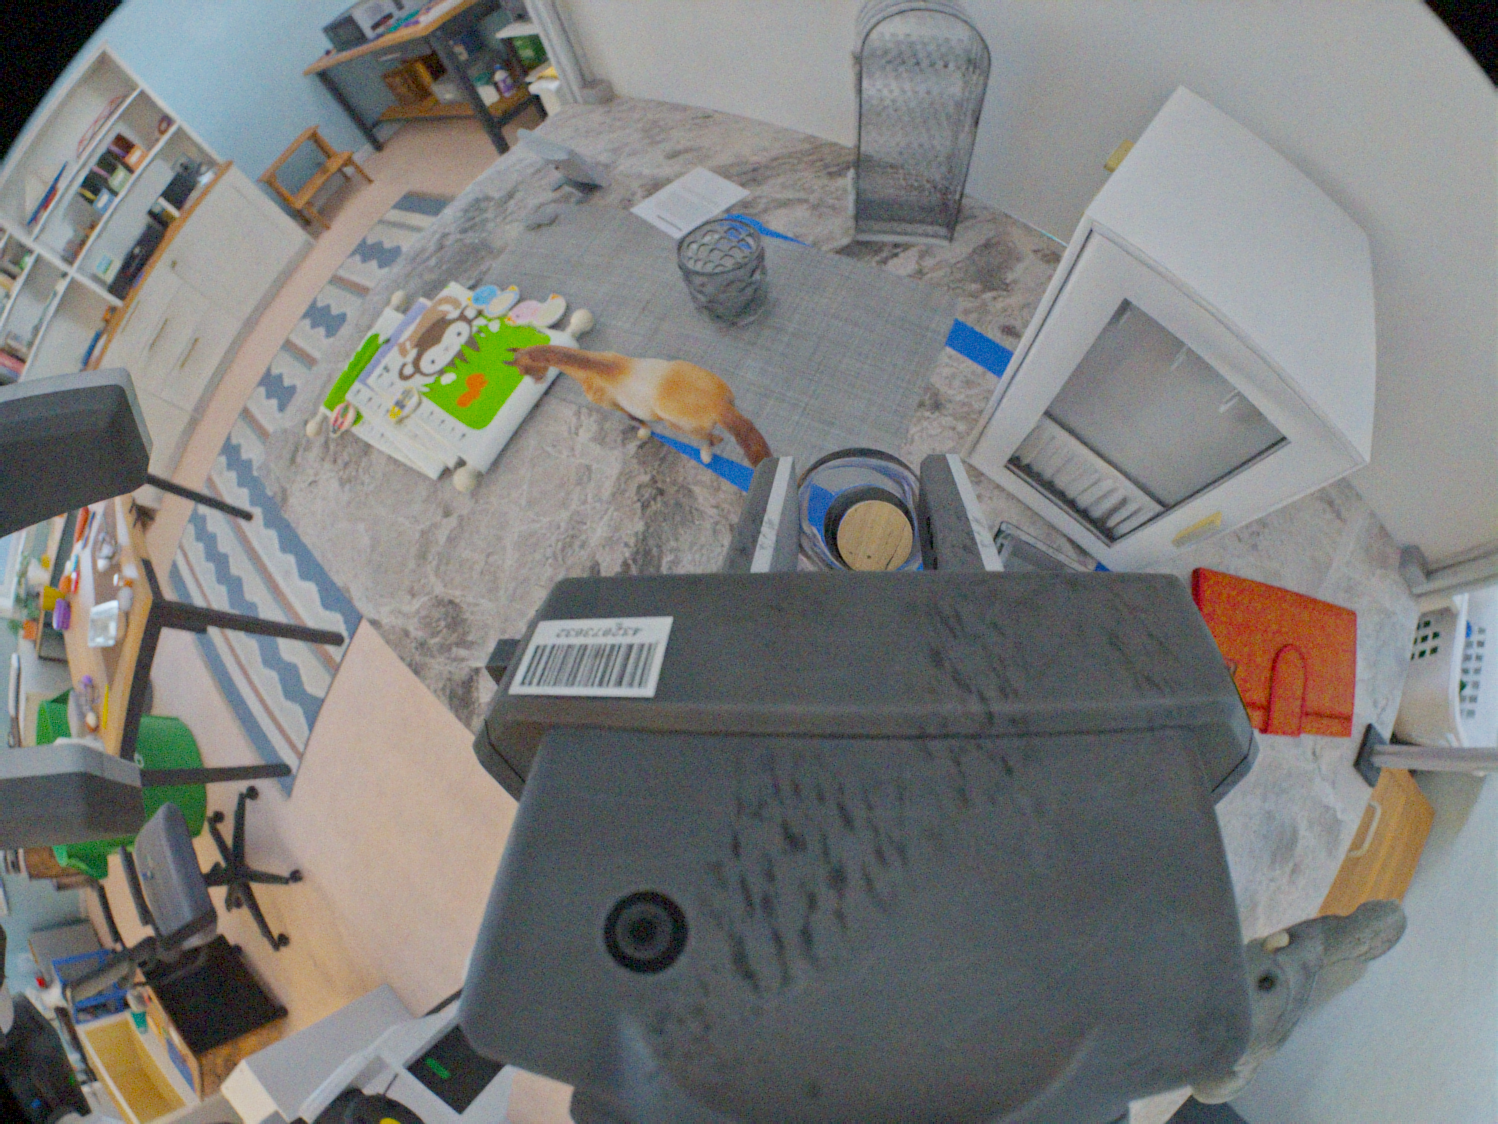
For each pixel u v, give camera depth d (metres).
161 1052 0.919
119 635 0.616
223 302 1.431
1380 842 0.530
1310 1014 0.576
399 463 0.544
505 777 0.079
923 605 0.067
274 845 1.324
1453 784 0.496
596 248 0.558
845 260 0.525
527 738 0.068
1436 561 0.362
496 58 1.419
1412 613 0.406
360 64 1.293
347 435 0.562
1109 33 0.225
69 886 1.171
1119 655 0.058
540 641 0.070
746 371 0.514
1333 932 0.202
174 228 0.926
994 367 0.496
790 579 0.073
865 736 0.058
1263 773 0.416
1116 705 0.053
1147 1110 0.367
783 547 0.111
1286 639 0.416
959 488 0.109
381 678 1.353
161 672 1.494
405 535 0.529
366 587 0.526
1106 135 0.339
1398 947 0.450
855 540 0.111
